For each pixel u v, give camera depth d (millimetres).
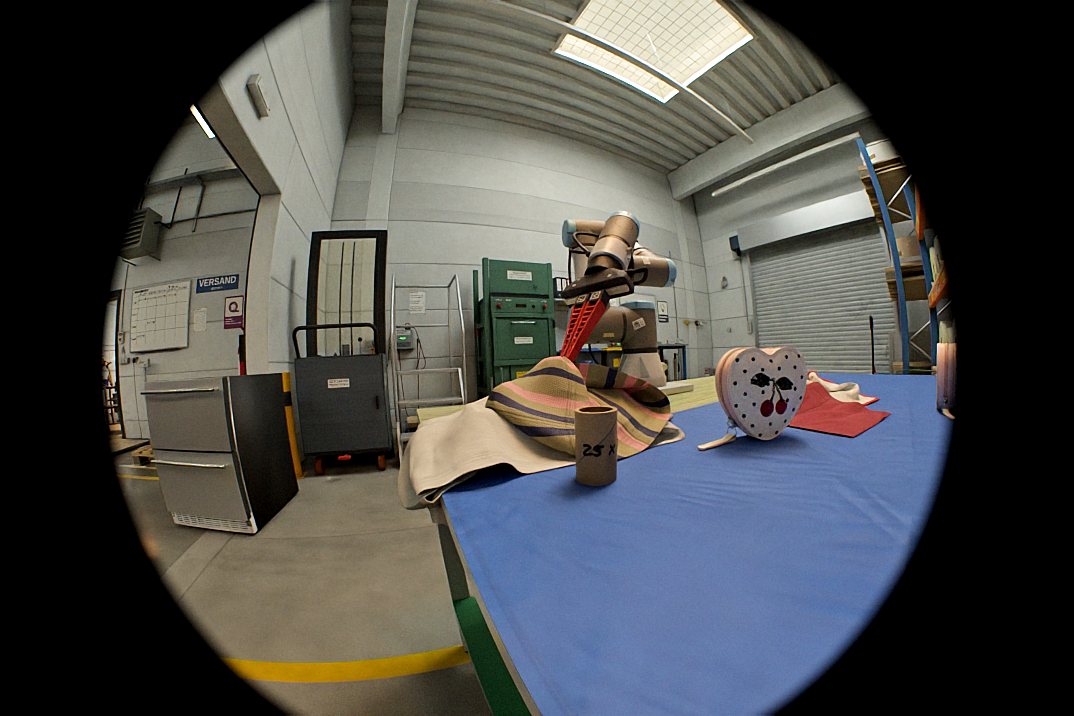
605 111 3760
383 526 1262
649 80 3288
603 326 650
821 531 95
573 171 4531
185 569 565
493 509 174
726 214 5175
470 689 465
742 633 60
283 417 1459
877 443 164
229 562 722
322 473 1856
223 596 542
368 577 871
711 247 5695
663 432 303
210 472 878
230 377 976
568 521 156
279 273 1770
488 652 420
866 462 141
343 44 1776
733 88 2748
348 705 350
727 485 171
